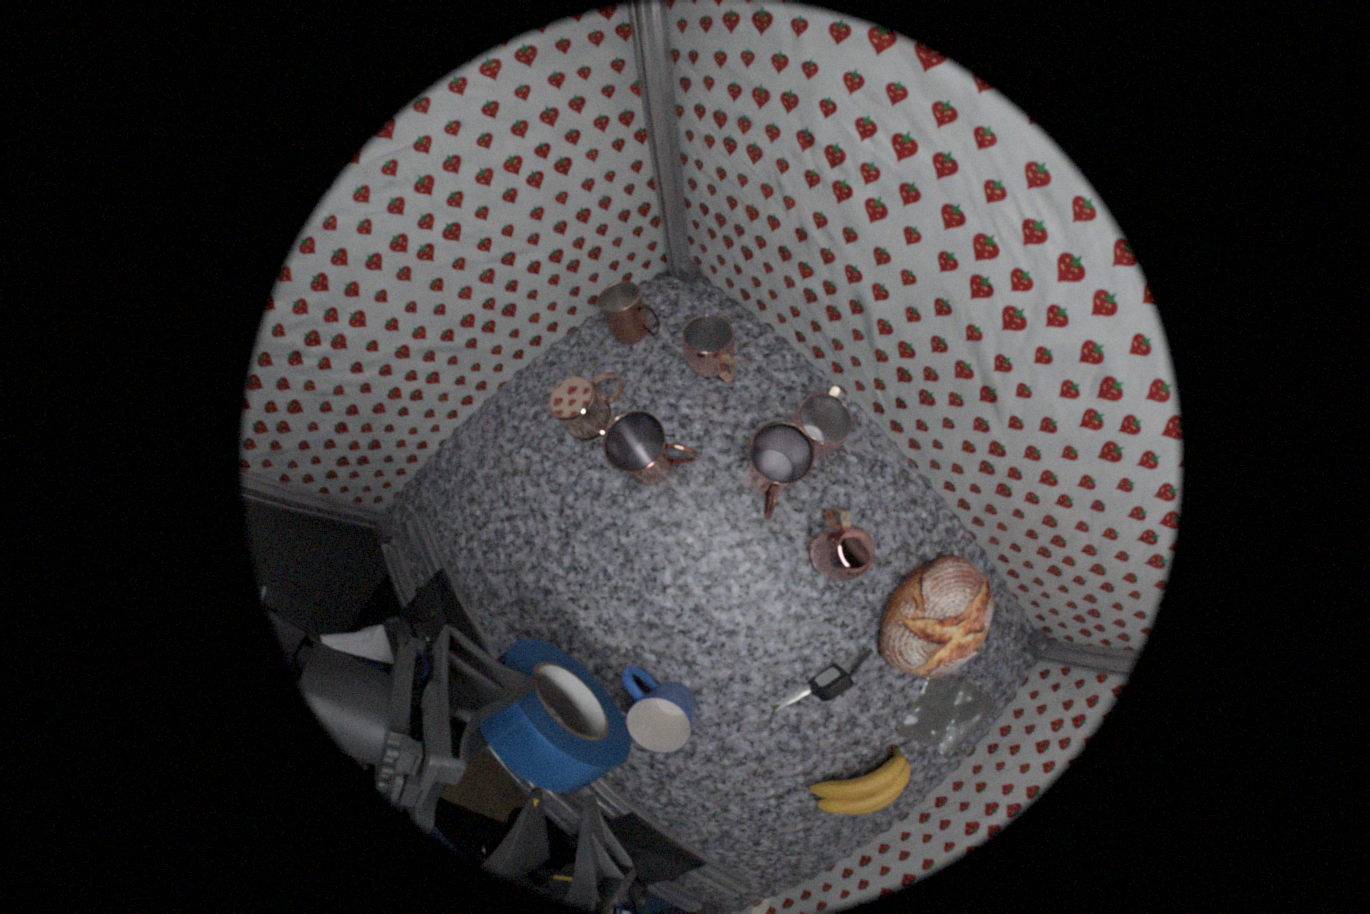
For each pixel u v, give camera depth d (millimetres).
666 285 669
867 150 209
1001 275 201
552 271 483
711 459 546
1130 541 171
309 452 283
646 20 143
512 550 505
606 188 409
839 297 419
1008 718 340
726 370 596
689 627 467
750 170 341
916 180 200
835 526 441
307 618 718
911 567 481
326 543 738
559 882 80
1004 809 172
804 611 470
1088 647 268
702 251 592
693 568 495
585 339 630
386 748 54
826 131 220
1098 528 220
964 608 351
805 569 490
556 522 519
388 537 494
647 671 446
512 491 537
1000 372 274
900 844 249
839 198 288
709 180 410
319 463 312
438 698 90
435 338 398
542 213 374
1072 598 295
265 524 417
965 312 268
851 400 573
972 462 398
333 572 825
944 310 291
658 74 236
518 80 164
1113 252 85
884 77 124
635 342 618
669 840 301
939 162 166
